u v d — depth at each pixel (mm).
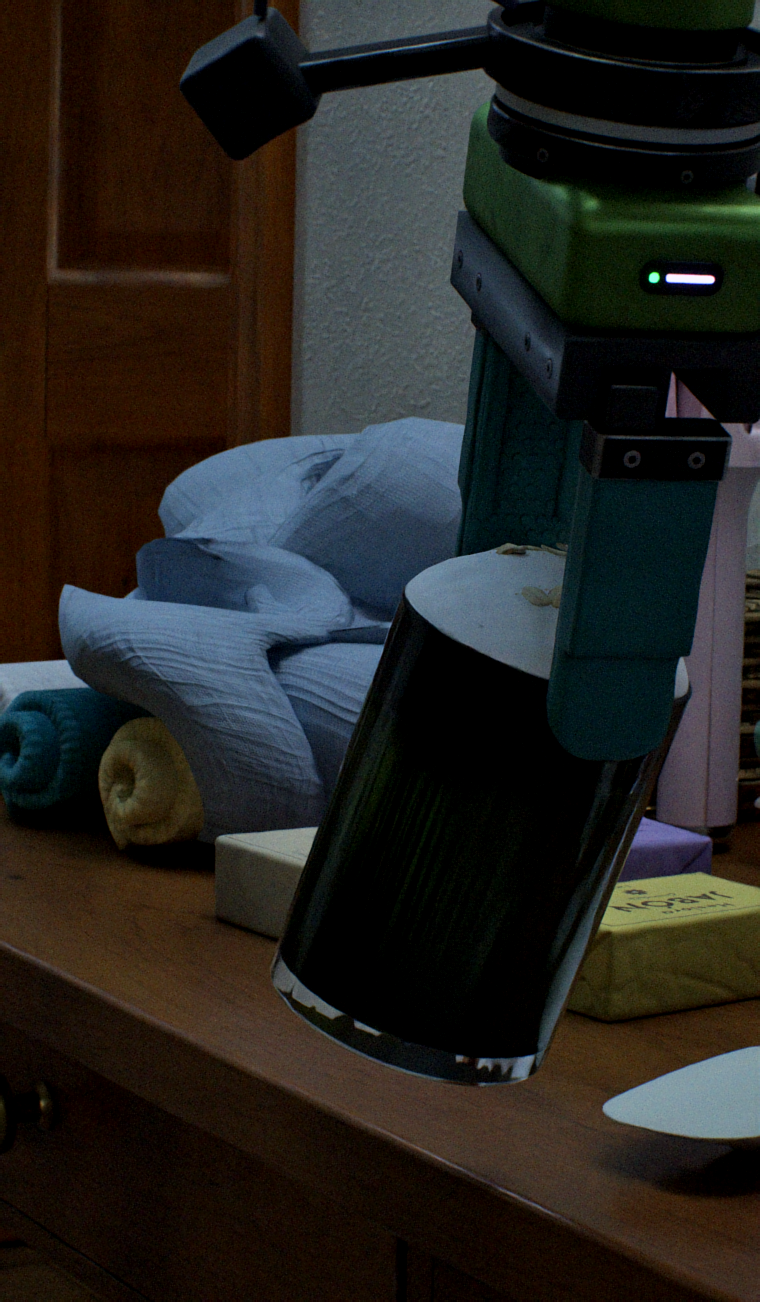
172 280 3033
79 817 1289
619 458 642
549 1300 743
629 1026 937
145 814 1181
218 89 648
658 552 656
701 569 661
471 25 1758
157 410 3038
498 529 747
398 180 1838
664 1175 775
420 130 1813
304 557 1256
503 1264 762
